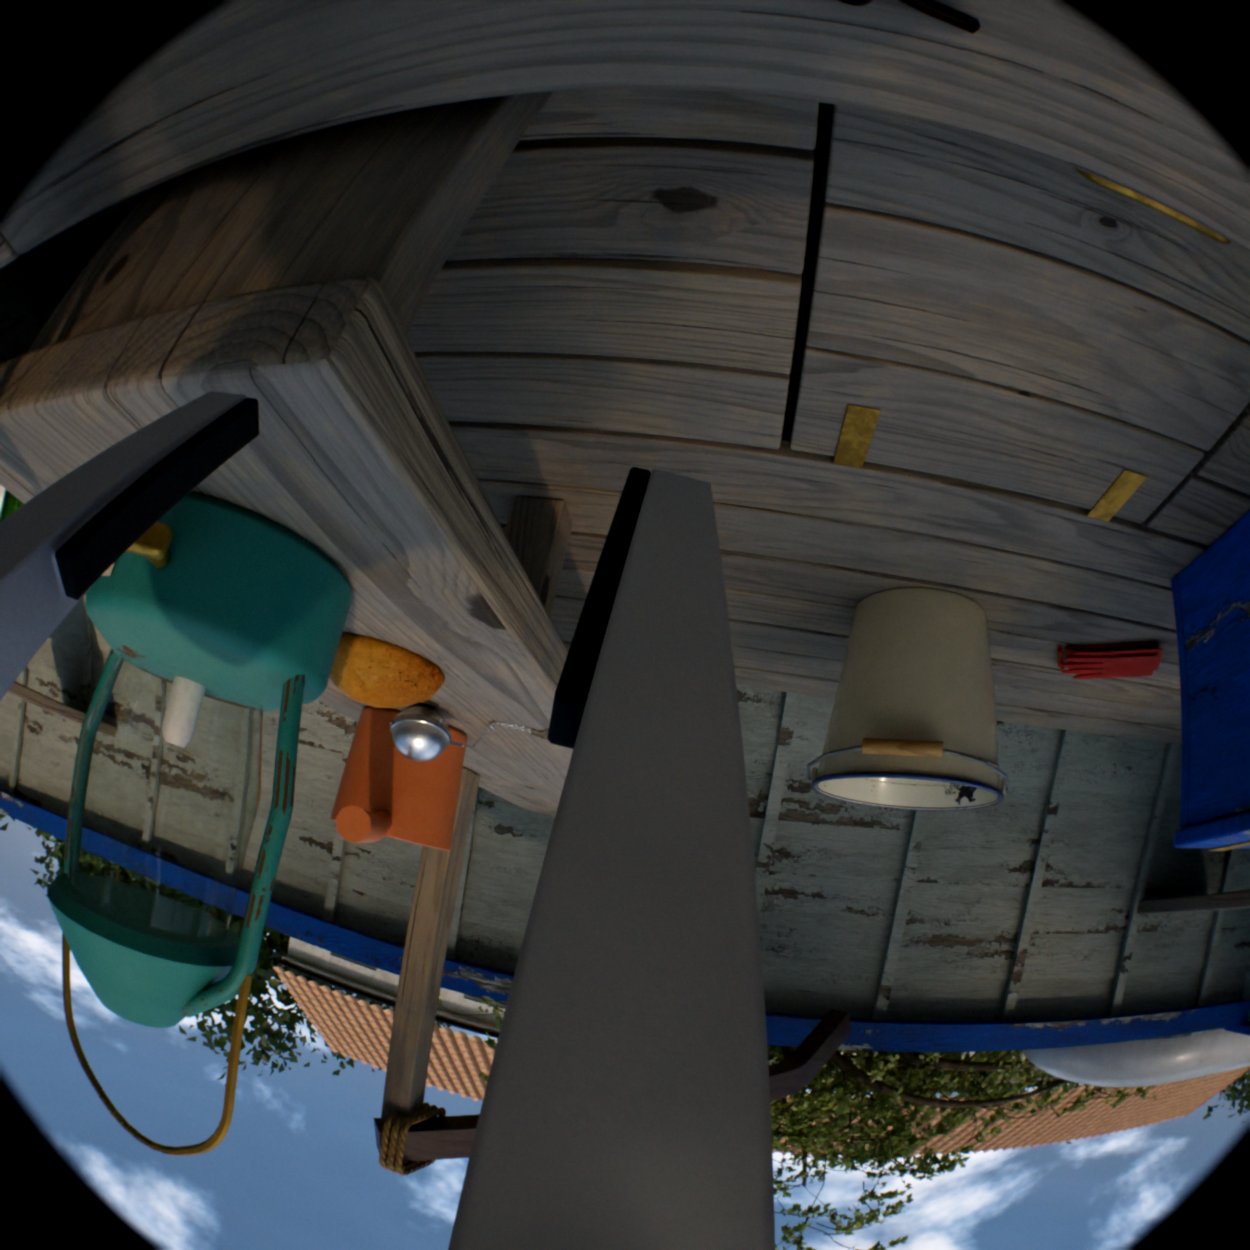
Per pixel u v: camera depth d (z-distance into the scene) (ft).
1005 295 1.277
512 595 1.044
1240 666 1.633
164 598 0.688
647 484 0.214
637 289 1.543
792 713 4.555
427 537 0.772
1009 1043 3.936
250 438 0.219
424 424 0.670
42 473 0.724
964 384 1.602
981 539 2.289
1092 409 1.519
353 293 0.507
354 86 0.548
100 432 0.604
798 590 3.001
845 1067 19.345
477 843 4.883
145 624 0.690
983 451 1.837
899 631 2.688
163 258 0.724
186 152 0.603
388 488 0.672
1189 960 3.939
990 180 1.000
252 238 0.694
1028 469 1.850
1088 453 1.689
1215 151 0.369
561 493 2.580
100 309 0.711
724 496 2.399
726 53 0.496
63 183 0.582
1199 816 1.743
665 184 1.223
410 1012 2.597
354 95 0.562
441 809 1.898
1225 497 1.612
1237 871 3.994
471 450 2.373
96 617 0.718
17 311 1.186
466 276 1.558
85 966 0.609
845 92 0.514
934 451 1.903
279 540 0.785
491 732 1.944
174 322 0.534
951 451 1.880
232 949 0.762
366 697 1.275
